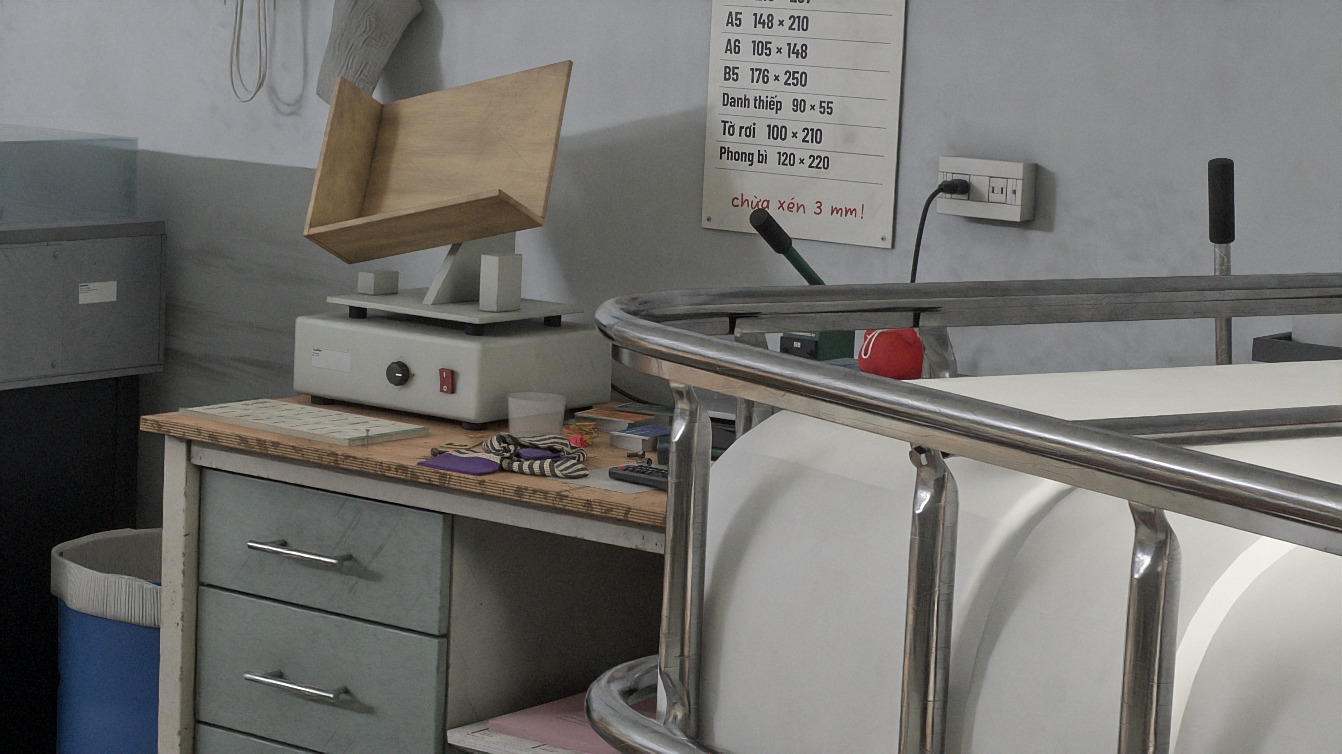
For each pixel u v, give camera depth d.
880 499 1.590
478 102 3.976
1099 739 1.406
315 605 3.707
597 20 4.072
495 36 4.178
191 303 4.573
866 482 1.607
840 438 1.657
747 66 3.927
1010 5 3.695
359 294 3.978
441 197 3.945
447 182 3.950
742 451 1.710
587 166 4.103
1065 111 3.663
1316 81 3.467
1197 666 1.384
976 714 1.480
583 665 3.832
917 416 1.448
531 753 3.522
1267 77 3.503
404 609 3.621
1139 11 3.593
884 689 1.542
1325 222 3.475
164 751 3.856
